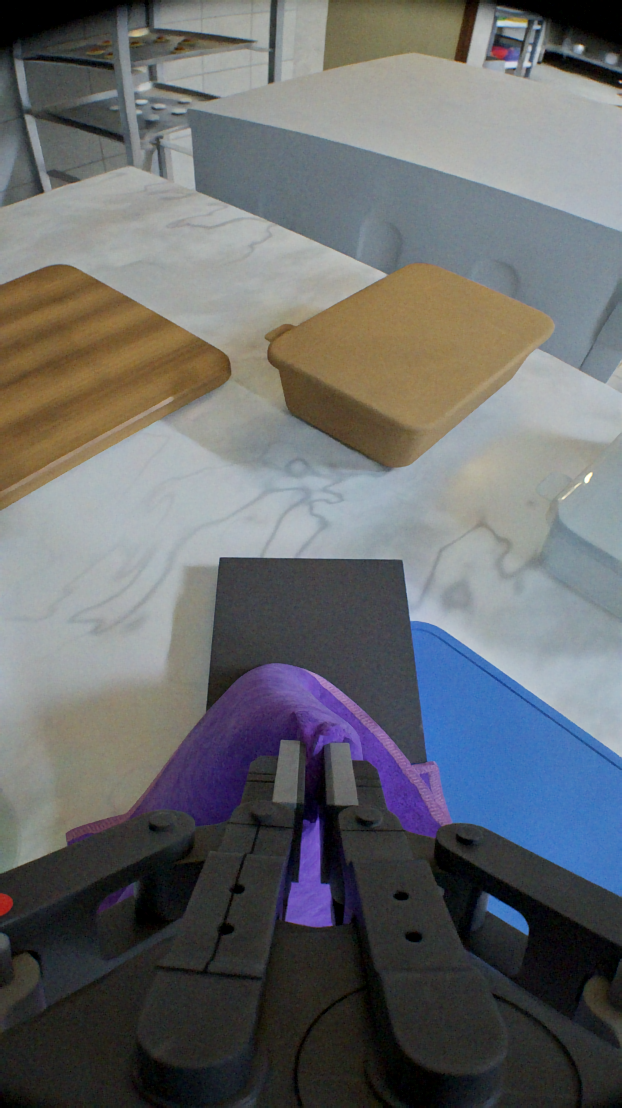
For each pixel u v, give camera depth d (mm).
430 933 74
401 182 594
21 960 76
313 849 160
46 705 274
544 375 432
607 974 77
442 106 698
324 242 709
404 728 263
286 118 627
